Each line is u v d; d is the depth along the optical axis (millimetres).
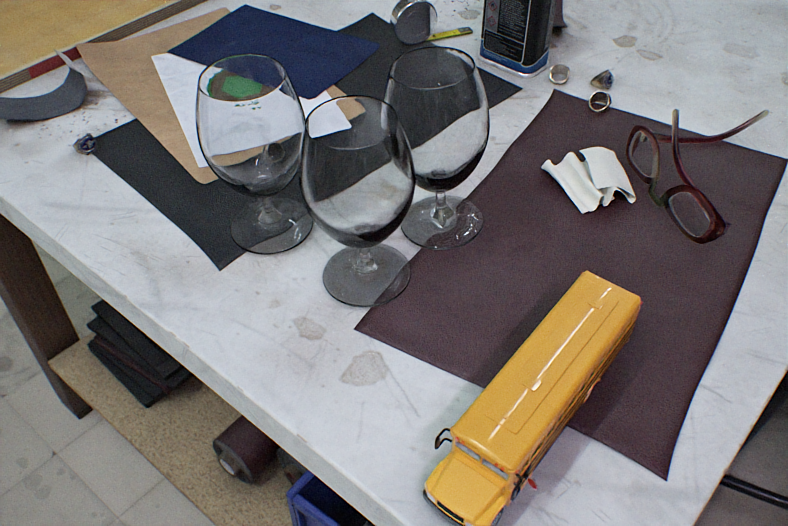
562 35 867
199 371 561
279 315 567
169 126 738
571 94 780
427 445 488
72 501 1363
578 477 471
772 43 852
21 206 658
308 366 533
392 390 519
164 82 794
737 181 677
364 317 564
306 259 610
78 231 635
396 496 463
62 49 820
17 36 839
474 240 623
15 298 1228
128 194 669
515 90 784
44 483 1388
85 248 620
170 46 850
